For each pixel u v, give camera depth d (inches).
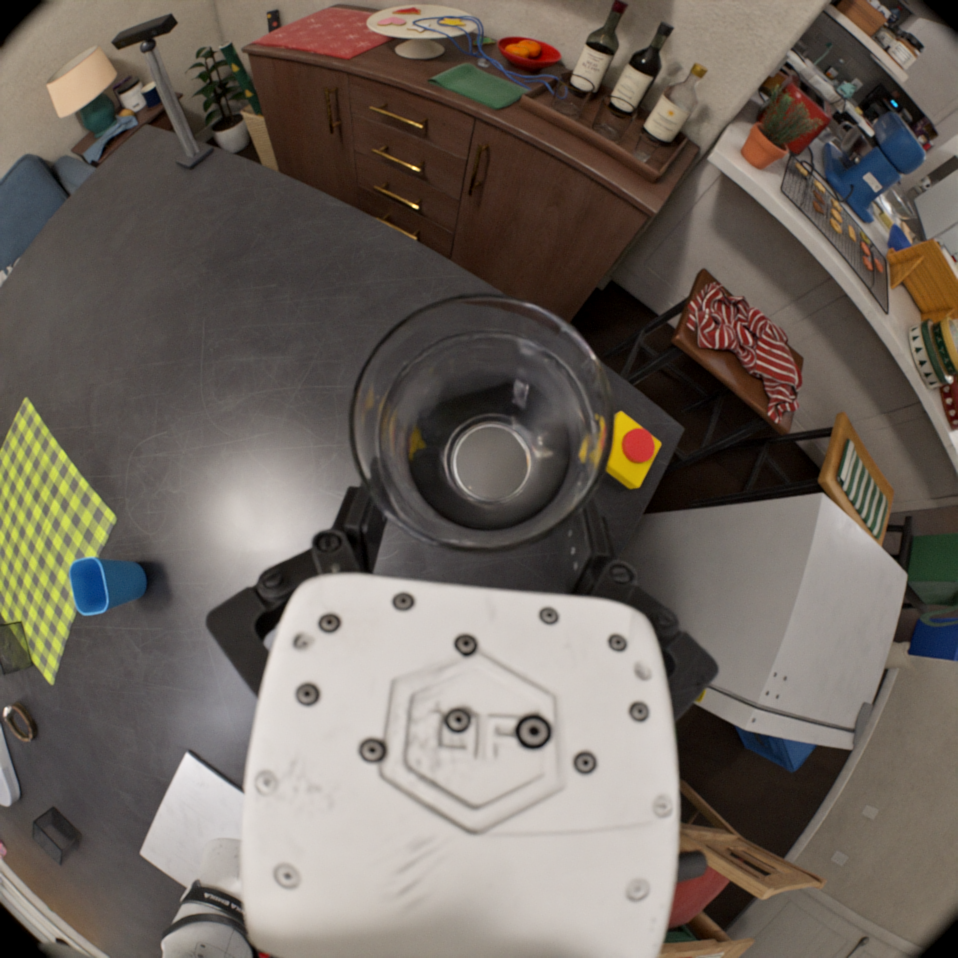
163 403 17.64
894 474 51.22
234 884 11.16
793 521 26.13
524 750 2.92
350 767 2.60
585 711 3.23
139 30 7.06
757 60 18.41
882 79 36.52
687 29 19.44
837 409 52.14
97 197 17.90
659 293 59.11
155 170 18.99
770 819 54.65
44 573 14.78
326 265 20.05
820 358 47.43
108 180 18.19
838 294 36.96
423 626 3.71
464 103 26.62
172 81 36.01
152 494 16.99
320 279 19.89
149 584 16.35
